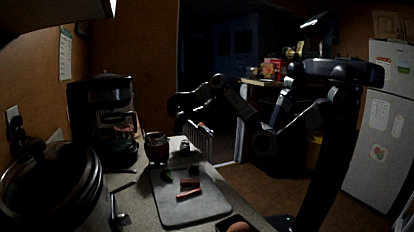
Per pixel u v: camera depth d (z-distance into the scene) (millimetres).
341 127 637
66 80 786
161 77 1683
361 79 387
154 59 1611
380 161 1099
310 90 2594
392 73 947
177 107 823
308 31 620
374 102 1179
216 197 456
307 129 490
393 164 948
